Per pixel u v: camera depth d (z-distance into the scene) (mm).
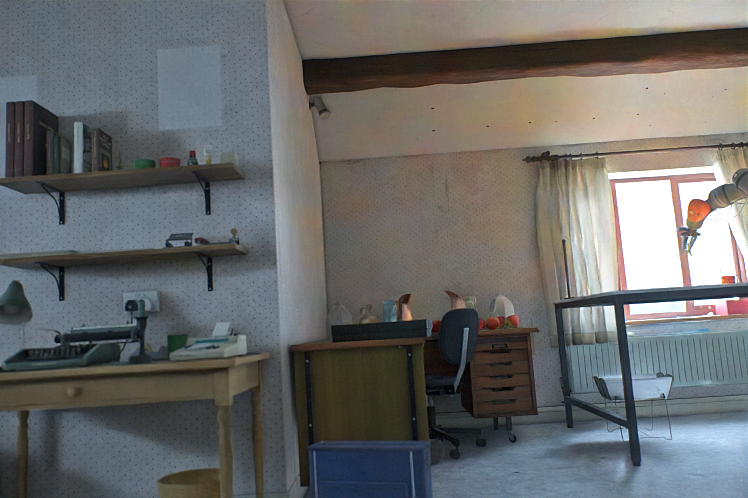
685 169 4940
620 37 4216
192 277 2752
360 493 2275
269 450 2647
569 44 4219
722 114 4812
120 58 2894
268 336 2710
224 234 2773
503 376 4207
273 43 3042
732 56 4233
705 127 4890
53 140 2657
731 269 5216
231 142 2827
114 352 2406
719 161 4791
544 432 4294
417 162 4975
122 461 2658
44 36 2919
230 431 2101
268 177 2801
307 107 4407
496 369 4008
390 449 2267
